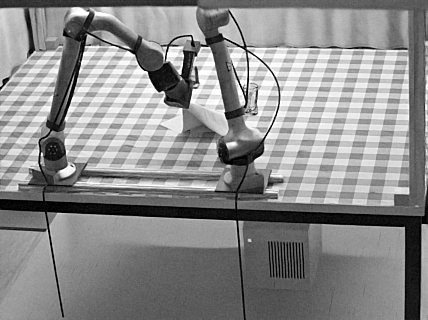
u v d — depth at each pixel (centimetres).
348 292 401.7
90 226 453.0
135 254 433.1
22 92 405.4
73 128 377.4
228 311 397.4
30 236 495.6
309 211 326.7
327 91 387.7
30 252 484.4
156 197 334.8
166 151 358.7
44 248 441.2
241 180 326.0
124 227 450.5
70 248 439.9
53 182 339.6
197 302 403.3
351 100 380.5
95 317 399.7
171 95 344.8
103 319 398.3
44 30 436.7
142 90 399.1
